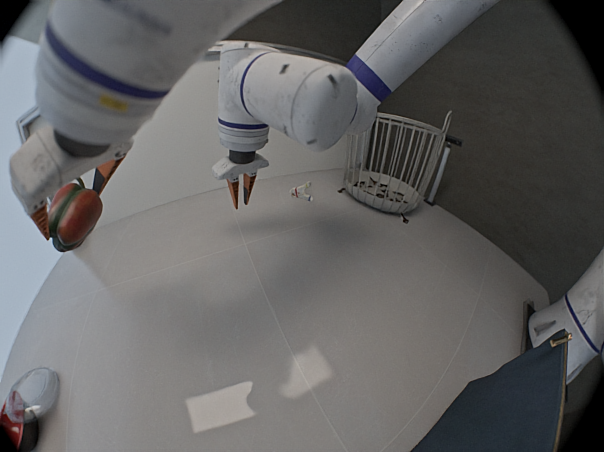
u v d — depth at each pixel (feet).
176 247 1.359
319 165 3.064
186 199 2.177
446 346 0.644
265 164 1.164
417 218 1.808
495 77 0.842
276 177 2.768
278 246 1.397
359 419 0.468
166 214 1.849
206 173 2.211
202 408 0.489
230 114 0.703
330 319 0.894
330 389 0.595
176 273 1.123
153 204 2.008
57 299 0.637
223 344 0.760
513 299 0.707
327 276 1.148
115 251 1.261
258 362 0.702
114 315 0.747
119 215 1.764
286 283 1.103
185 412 0.454
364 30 2.099
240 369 0.666
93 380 0.377
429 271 1.128
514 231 1.327
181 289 1.014
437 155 1.307
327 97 0.398
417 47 0.348
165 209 1.961
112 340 0.612
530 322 0.398
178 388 0.535
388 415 0.455
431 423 0.359
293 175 2.855
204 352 0.711
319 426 0.464
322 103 0.405
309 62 0.387
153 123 1.475
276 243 1.427
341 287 1.071
